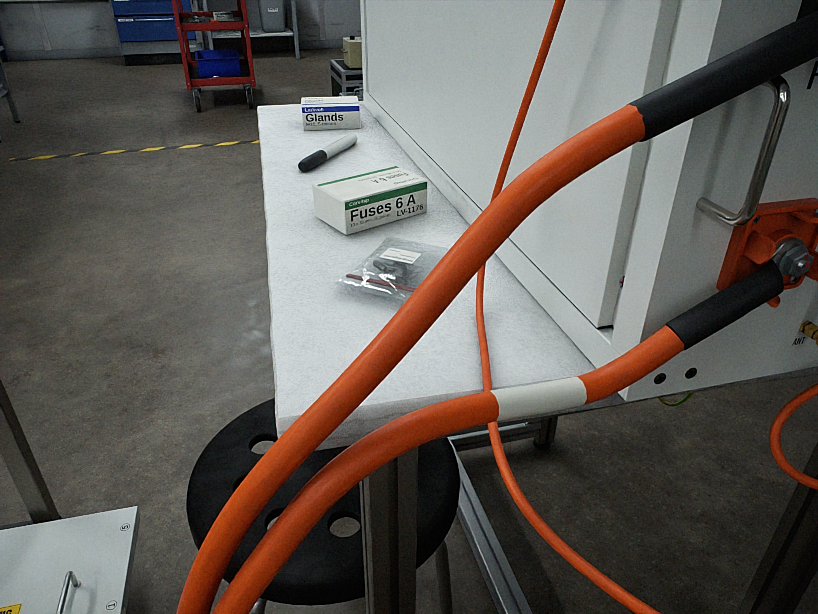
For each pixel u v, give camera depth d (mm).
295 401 379
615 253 372
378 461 276
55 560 958
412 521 498
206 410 1526
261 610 660
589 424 1486
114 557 963
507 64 476
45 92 4606
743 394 1585
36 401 1553
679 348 321
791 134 309
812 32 248
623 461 1382
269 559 277
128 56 5511
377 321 457
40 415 1508
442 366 410
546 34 356
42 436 1445
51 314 1910
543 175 250
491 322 457
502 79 489
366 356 262
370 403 377
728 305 317
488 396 299
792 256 321
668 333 321
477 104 547
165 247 2323
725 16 268
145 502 1278
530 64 440
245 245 2340
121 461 1377
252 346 1764
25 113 4062
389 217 611
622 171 349
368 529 494
